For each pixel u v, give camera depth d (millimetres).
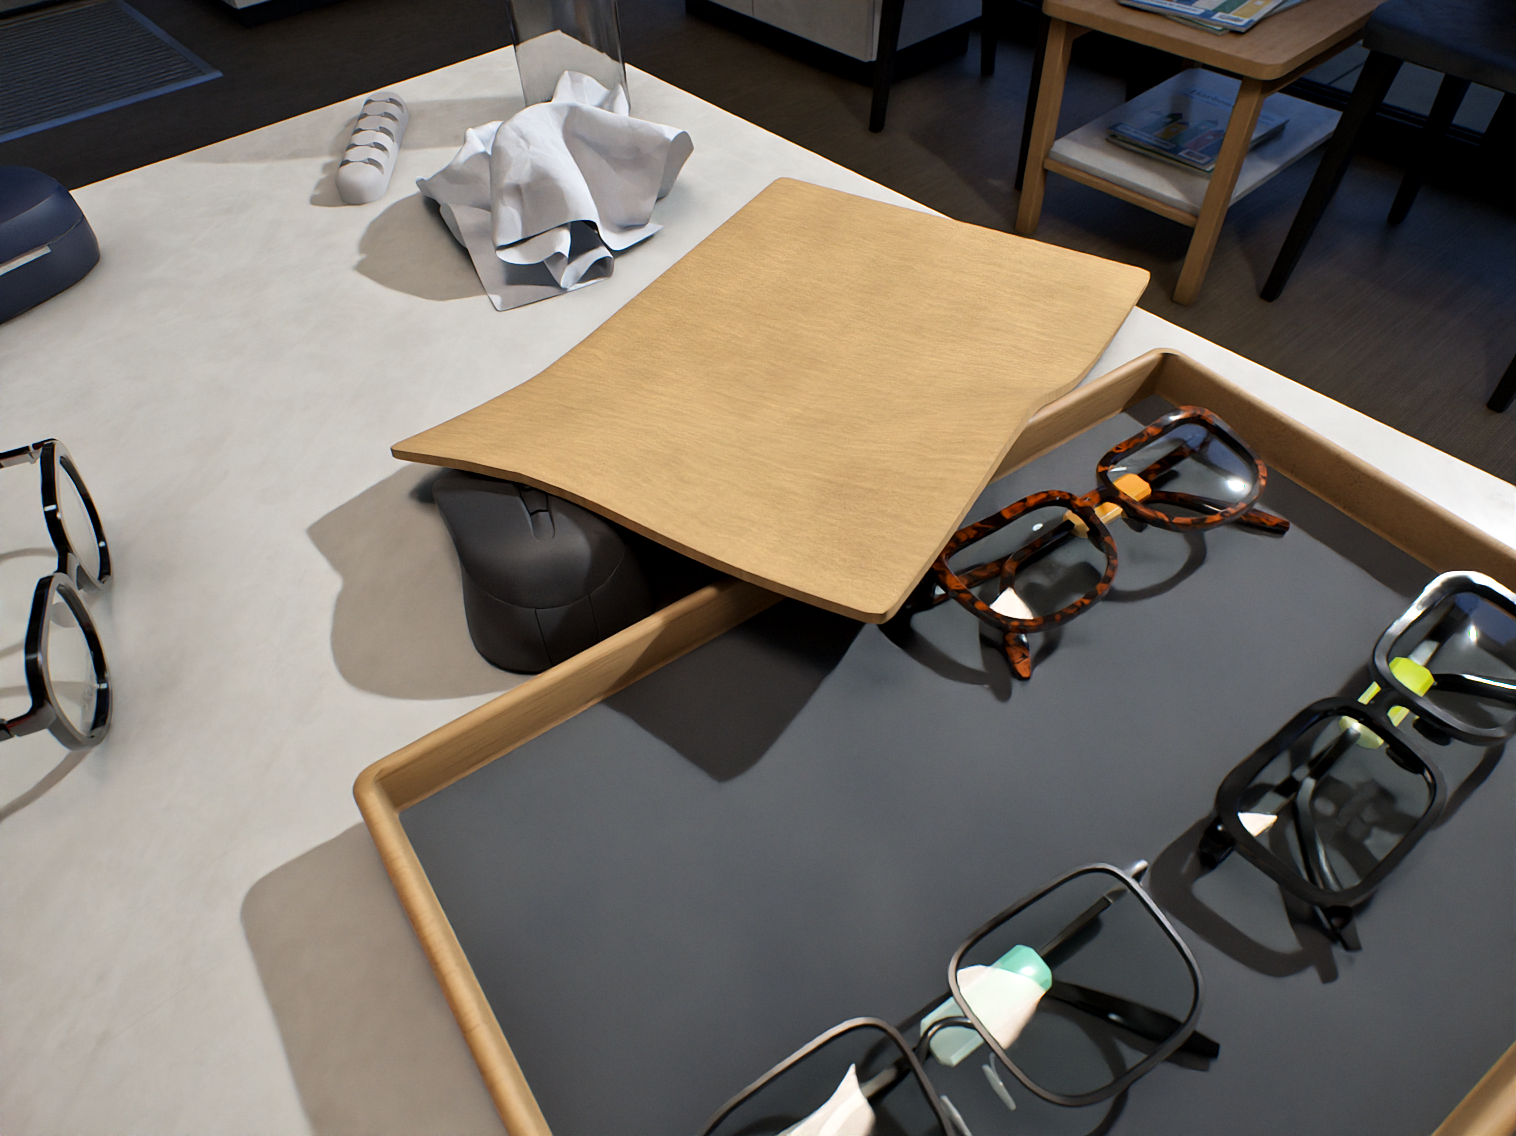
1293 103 1914
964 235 510
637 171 510
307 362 459
